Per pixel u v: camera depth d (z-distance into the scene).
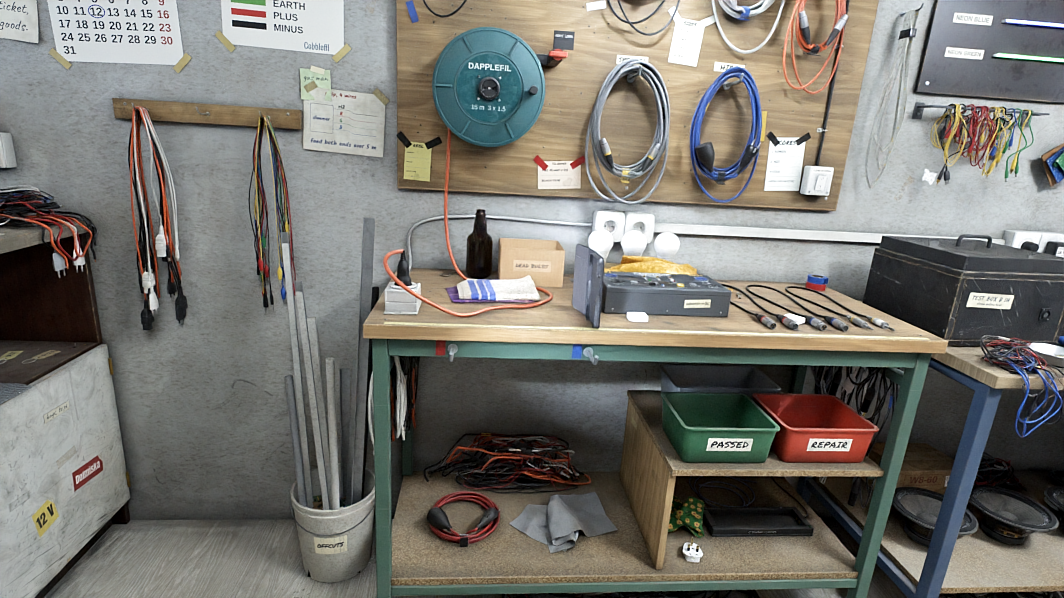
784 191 1.668
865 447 1.407
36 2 1.392
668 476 1.376
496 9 1.469
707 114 1.588
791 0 1.524
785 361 1.282
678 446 1.402
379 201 1.594
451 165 1.567
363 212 1.599
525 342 1.194
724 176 1.587
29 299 1.566
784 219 1.710
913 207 1.735
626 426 1.765
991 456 1.911
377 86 1.512
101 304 1.608
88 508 1.567
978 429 1.276
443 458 1.759
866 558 1.456
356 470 1.563
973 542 1.627
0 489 1.271
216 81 1.476
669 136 1.595
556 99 1.542
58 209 1.529
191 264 1.598
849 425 1.489
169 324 1.640
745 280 1.754
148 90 1.468
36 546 1.383
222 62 1.465
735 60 1.554
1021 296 1.383
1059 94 1.662
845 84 1.597
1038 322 1.410
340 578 1.604
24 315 1.576
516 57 1.379
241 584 1.578
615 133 1.581
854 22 1.553
